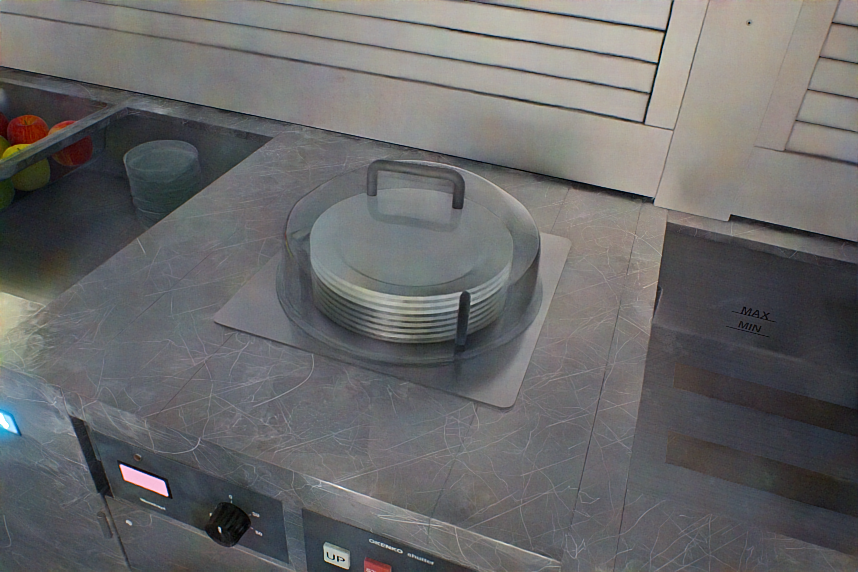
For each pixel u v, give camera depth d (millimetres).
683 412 961
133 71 1250
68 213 1235
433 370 708
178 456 658
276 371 700
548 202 1022
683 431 931
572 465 622
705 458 893
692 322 1096
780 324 1044
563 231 957
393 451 624
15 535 942
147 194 1305
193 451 640
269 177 1038
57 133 1199
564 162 1059
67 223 1208
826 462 898
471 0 980
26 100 1338
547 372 721
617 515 580
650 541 561
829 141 914
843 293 983
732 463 888
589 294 838
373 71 1092
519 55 998
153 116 1222
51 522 869
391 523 592
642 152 1008
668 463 884
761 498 845
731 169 963
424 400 678
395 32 1044
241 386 679
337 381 693
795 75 882
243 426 638
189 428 632
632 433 657
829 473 882
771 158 949
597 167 1045
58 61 1298
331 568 672
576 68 980
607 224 979
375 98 1111
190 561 782
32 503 857
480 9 981
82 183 1328
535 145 1061
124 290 794
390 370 704
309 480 599
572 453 633
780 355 1071
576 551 550
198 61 1189
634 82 963
